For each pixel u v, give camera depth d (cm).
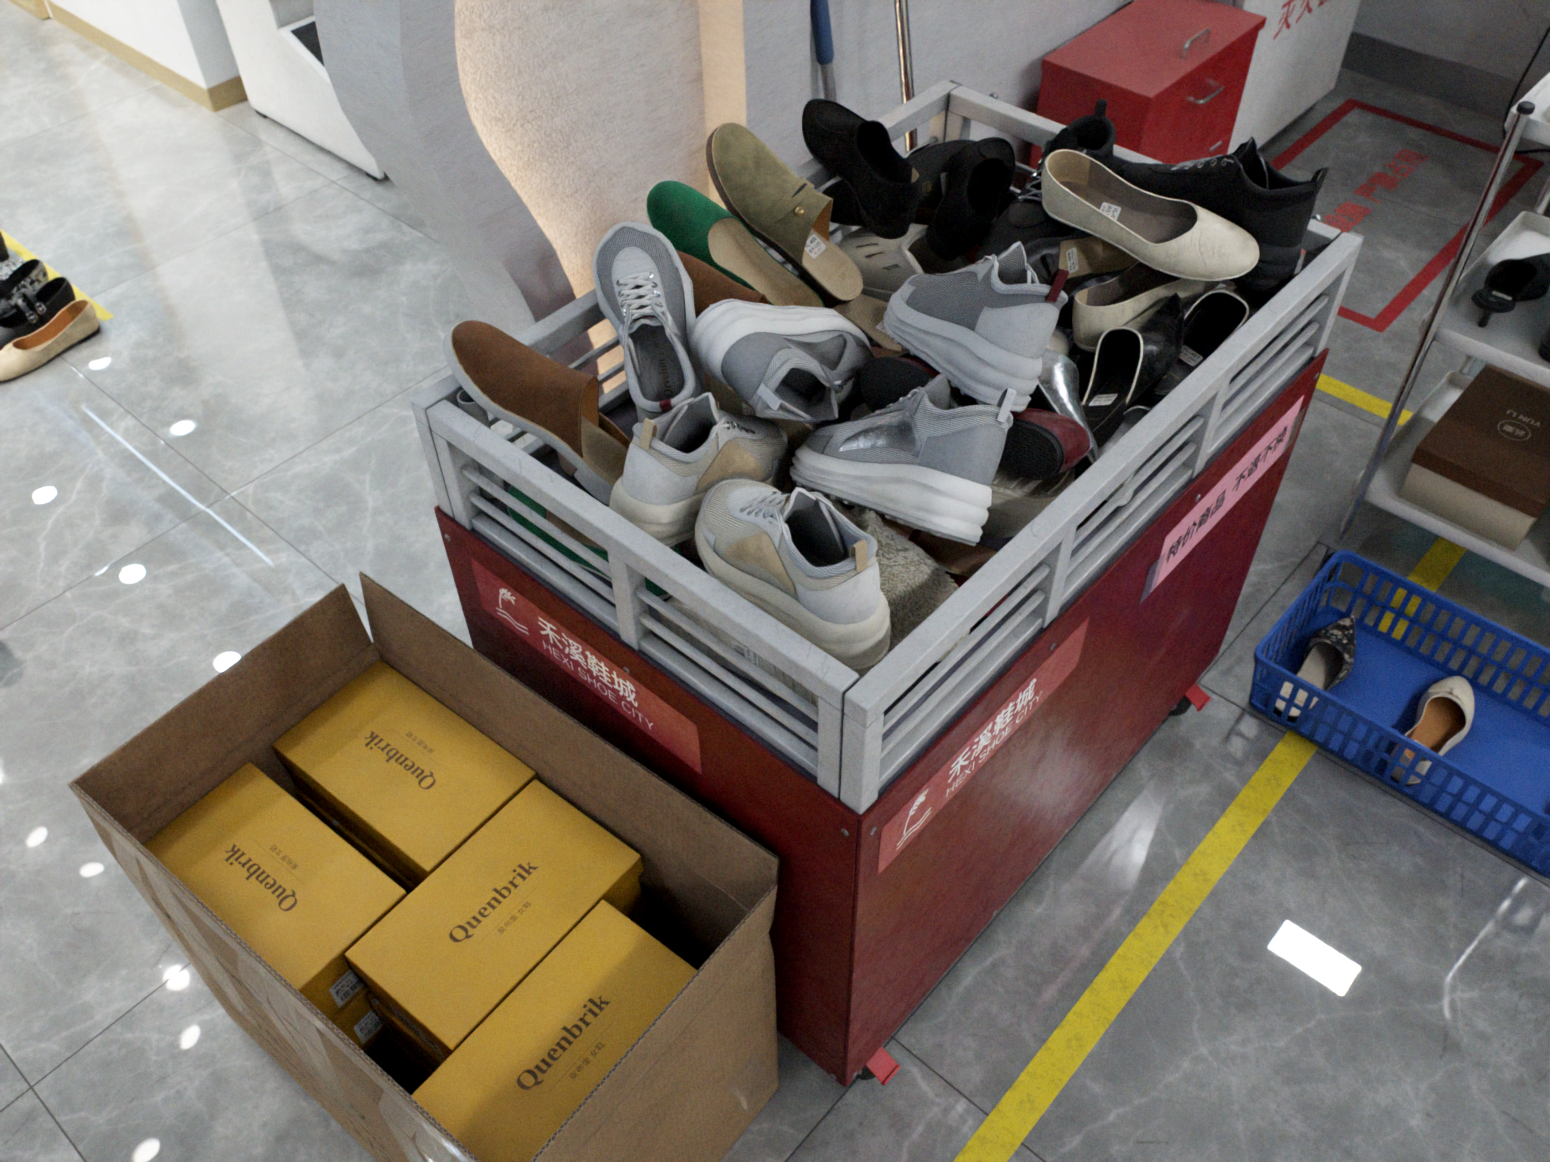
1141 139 252.5
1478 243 299.9
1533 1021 174.9
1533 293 196.0
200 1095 170.7
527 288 186.2
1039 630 132.0
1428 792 199.1
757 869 134.0
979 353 124.7
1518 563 202.1
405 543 239.2
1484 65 334.5
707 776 134.2
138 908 189.4
